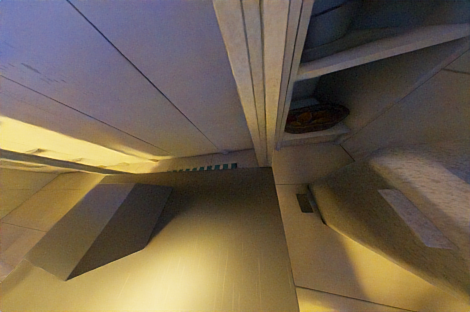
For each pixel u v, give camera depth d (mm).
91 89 297
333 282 308
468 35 198
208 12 172
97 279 294
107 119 412
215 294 216
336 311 279
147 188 340
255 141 210
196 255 266
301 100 704
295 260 356
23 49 217
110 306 249
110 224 252
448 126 244
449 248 99
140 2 163
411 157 139
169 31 192
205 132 488
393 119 339
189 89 294
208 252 263
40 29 191
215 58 228
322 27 336
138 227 304
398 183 136
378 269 302
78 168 535
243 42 76
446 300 250
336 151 561
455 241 99
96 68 248
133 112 376
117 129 472
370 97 380
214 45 209
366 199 186
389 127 353
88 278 302
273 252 231
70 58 231
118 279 280
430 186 119
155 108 358
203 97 317
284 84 279
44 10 171
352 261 323
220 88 291
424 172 126
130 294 253
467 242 95
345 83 470
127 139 554
